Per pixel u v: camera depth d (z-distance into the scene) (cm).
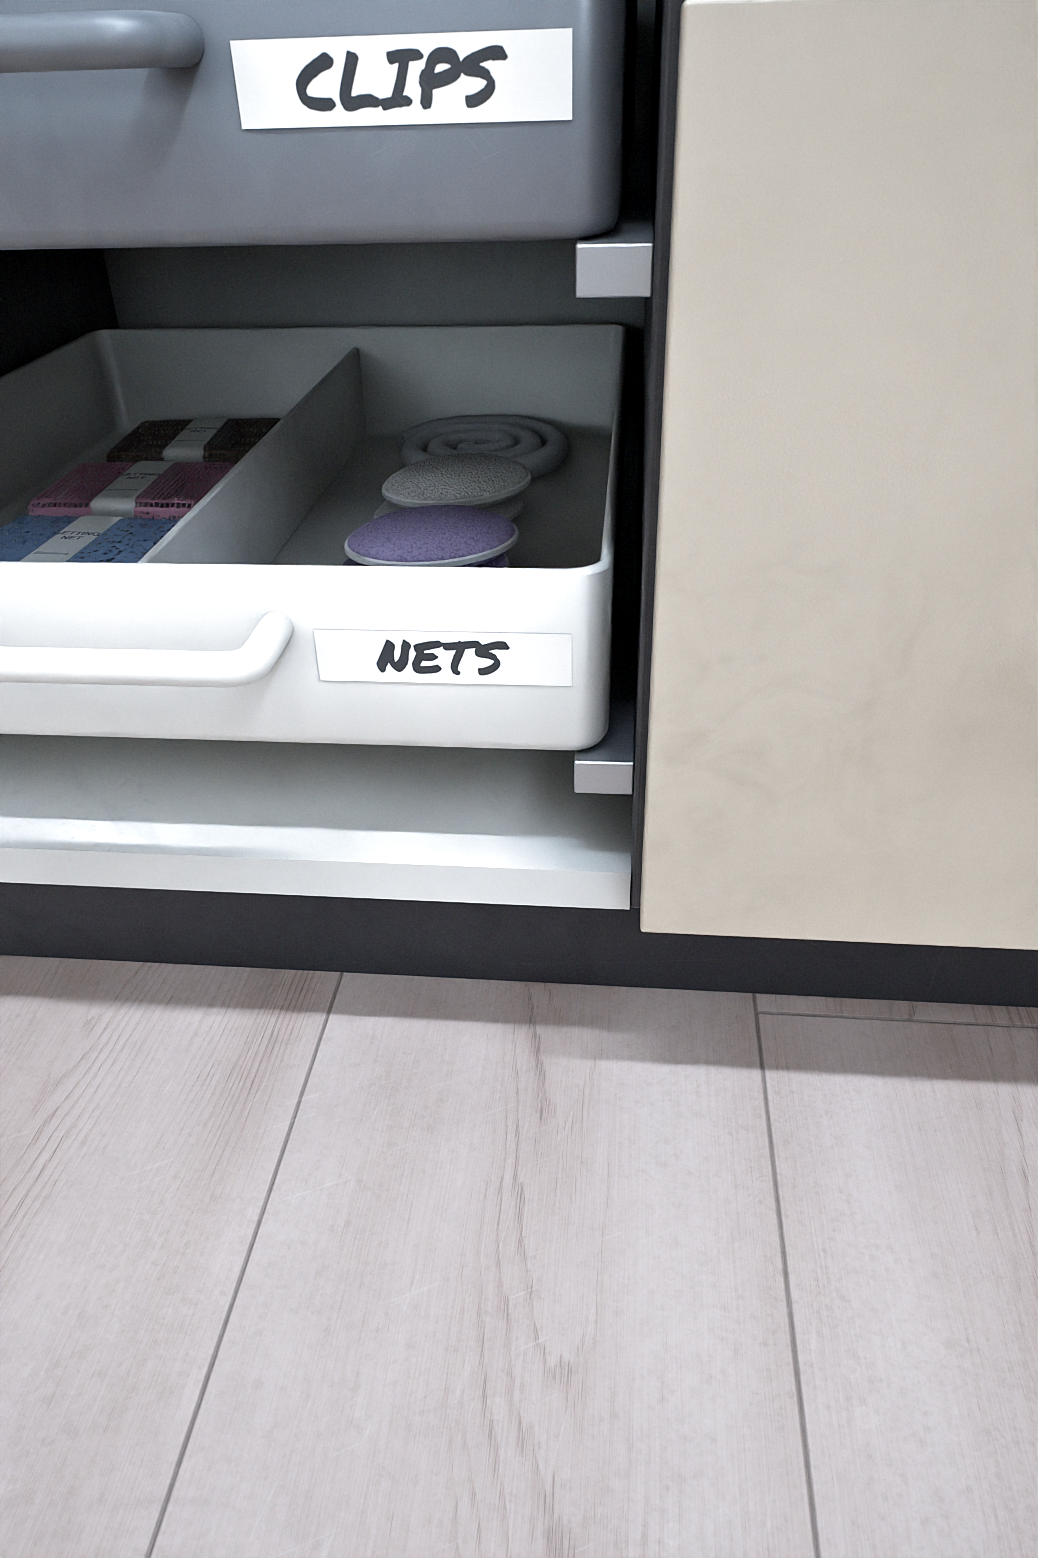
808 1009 50.4
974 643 33.2
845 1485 33.7
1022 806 36.2
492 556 49.8
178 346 72.4
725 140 26.7
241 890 44.3
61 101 30.0
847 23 25.2
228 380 73.2
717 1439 34.9
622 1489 33.8
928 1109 45.5
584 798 46.1
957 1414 35.3
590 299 74.0
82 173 31.0
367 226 31.0
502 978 52.4
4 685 40.8
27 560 51.7
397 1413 35.8
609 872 41.9
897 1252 40.1
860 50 25.4
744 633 33.8
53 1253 41.1
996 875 37.8
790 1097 46.2
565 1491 33.8
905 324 28.5
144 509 58.7
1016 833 36.8
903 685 34.2
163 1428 35.7
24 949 54.6
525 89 28.8
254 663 35.5
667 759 36.6
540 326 69.4
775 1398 35.9
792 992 51.0
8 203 31.6
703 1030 49.5
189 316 77.2
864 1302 38.6
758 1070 47.5
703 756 36.3
